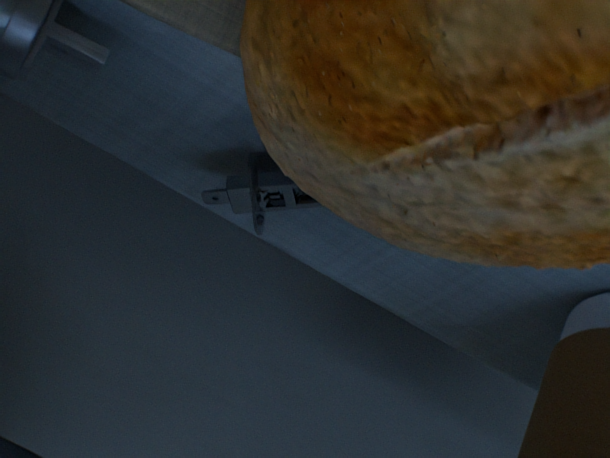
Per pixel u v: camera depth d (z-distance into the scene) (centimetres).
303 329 50.3
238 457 46.9
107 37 38.0
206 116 39.9
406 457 50.6
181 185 43.2
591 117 22.7
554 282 42.4
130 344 46.3
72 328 45.4
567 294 42.8
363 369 51.1
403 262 43.6
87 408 44.6
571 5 20.8
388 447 50.4
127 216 48.1
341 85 25.4
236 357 48.3
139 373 46.1
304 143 27.7
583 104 22.9
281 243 44.5
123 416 45.2
